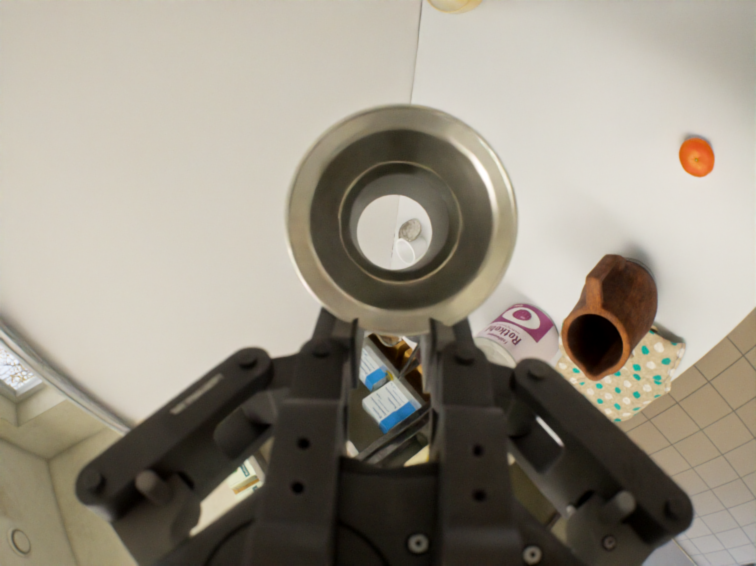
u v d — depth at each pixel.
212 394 0.069
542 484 0.067
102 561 1.120
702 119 0.252
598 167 0.420
